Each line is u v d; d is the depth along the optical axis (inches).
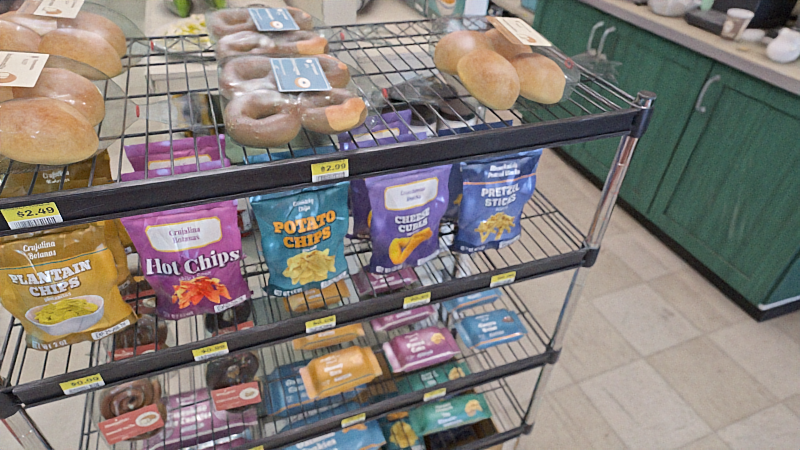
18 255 22.62
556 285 84.77
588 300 82.37
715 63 75.80
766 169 71.99
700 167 81.56
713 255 82.01
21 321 24.78
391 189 27.68
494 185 29.98
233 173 21.15
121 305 26.16
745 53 72.11
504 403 66.94
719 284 85.21
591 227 33.35
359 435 43.56
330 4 37.96
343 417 35.28
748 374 72.52
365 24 37.31
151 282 25.78
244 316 36.64
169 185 20.66
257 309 70.09
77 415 63.40
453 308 42.65
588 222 98.92
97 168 27.85
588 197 105.73
